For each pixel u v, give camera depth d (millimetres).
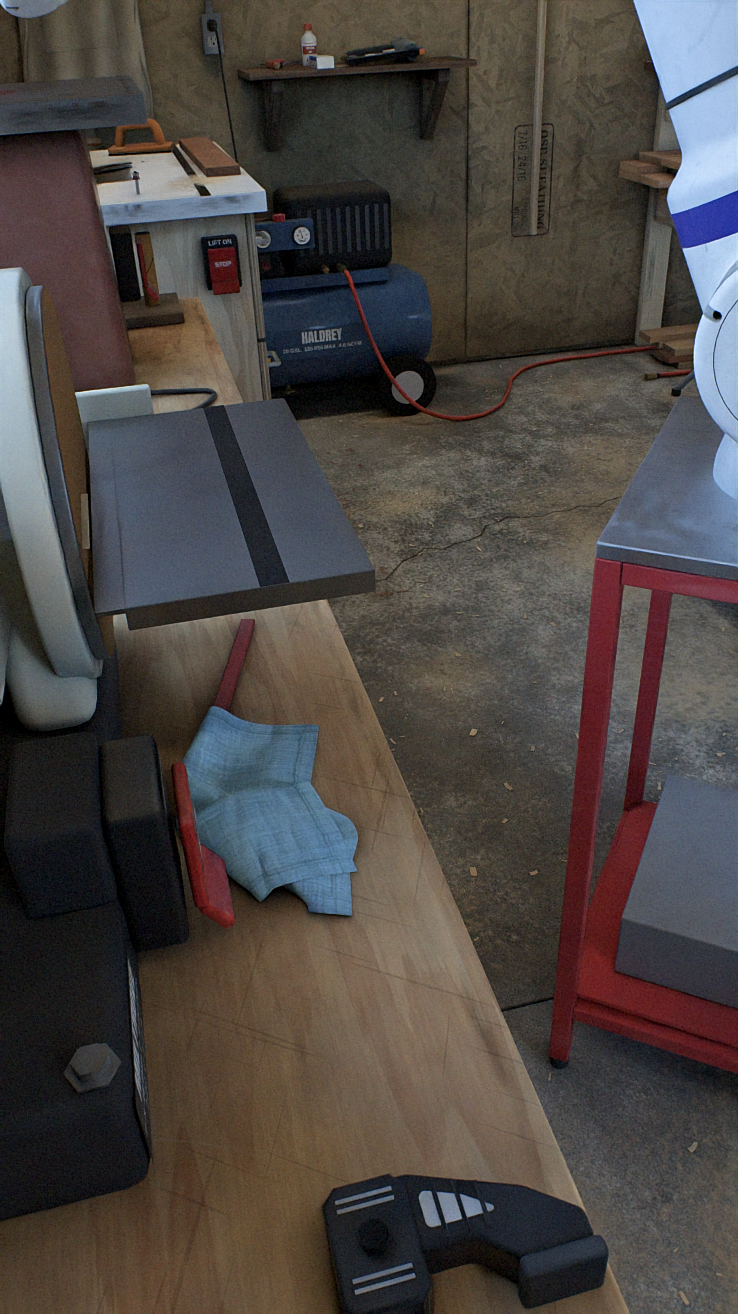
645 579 909
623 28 3337
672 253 3799
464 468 3002
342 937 569
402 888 599
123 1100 420
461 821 1741
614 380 3604
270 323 3152
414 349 3306
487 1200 416
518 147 3460
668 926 1212
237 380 2082
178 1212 443
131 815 484
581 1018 1263
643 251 3764
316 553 563
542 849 1677
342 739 719
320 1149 465
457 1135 468
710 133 680
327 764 697
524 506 2769
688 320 3962
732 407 735
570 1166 1225
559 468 2975
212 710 721
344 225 3087
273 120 3111
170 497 633
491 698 2036
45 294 588
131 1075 434
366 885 602
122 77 1402
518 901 1585
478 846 1689
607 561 915
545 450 3092
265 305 3151
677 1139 1248
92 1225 439
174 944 534
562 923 1186
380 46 3084
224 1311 408
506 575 2453
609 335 3915
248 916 585
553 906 1573
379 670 2135
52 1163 422
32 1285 419
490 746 1908
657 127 3520
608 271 3776
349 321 3203
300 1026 521
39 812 480
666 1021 1219
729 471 974
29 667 587
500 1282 414
